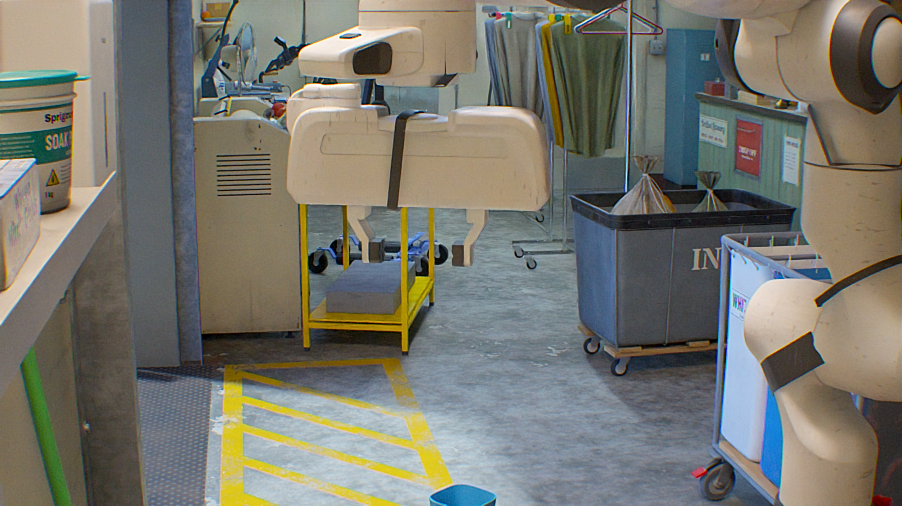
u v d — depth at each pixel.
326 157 0.905
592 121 6.393
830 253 1.199
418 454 4.065
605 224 4.762
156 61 4.780
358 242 7.707
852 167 1.173
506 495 3.714
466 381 4.868
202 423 4.343
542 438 4.214
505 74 7.649
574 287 6.481
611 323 4.831
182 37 4.856
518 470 3.920
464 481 3.829
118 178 2.086
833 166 1.184
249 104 6.369
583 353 5.252
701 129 8.272
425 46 0.851
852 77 1.066
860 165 1.170
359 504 3.644
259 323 5.400
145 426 4.296
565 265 7.027
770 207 5.071
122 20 4.724
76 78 1.081
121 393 2.162
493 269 6.924
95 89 1.535
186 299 5.072
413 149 0.894
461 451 4.094
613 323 4.819
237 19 8.918
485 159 0.883
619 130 9.728
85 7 1.471
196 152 5.206
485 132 0.877
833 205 1.190
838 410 1.275
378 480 3.836
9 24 1.456
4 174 0.874
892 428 2.742
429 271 6.055
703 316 4.882
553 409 4.521
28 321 0.719
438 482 3.820
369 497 3.697
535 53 7.632
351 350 5.305
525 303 6.138
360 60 0.831
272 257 5.351
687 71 9.100
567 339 5.474
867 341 1.172
